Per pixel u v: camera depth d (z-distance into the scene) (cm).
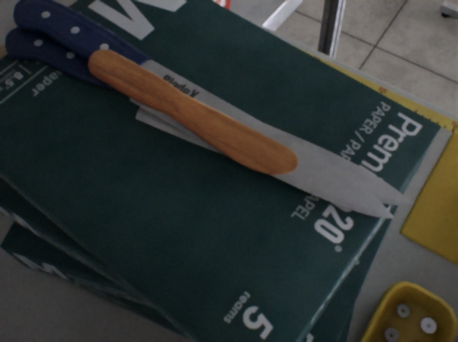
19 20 40.4
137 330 52.4
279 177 34.1
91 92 38.6
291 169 34.1
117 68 37.1
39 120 37.4
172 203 33.7
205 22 42.3
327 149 35.8
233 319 29.8
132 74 36.9
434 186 60.5
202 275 31.2
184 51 40.6
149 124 37.0
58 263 43.9
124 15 42.8
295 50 40.6
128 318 53.0
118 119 37.3
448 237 57.2
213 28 41.9
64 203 33.8
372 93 38.3
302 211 33.3
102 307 53.7
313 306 30.2
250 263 31.6
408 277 54.9
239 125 35.5
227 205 33.6
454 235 57.3
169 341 51.8
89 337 52.1
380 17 183.5
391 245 56.8
